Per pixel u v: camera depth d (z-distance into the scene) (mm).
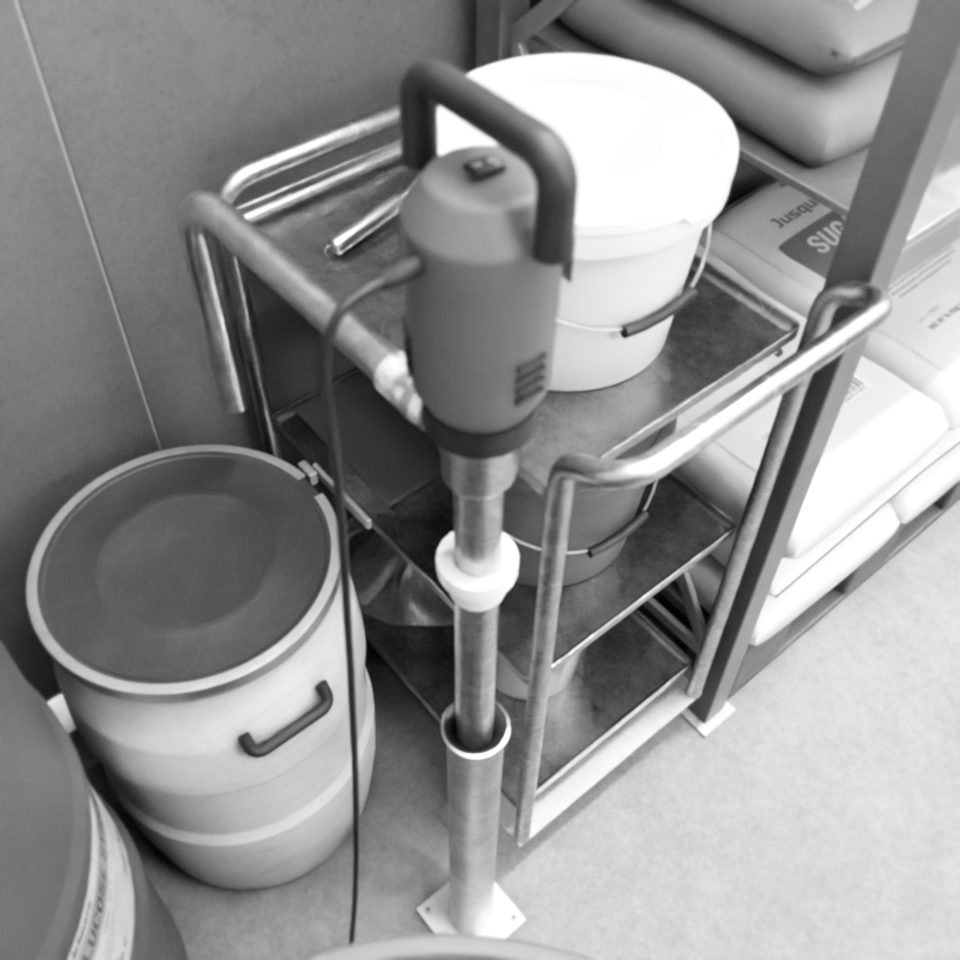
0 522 1374
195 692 1143
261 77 1233
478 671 1008
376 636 1687
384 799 1714
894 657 1912
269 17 1192
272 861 1500
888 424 1580
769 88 1146
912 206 1030
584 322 984
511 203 597
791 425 1212
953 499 2111
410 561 1340
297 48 1241
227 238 954
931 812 1718
